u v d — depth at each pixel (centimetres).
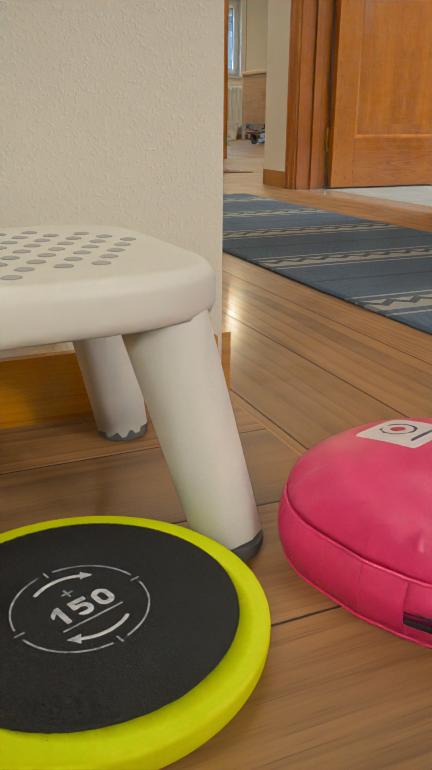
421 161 357.0
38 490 65.0
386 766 37.4
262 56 1117.9
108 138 73.7
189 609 44.5
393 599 45.7
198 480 52.1
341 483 50.3
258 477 67.5
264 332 113.2
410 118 347.2
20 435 76.3
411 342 108.4
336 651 45.5
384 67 333.4
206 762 37.6
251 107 898.8
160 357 49.4
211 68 75.5
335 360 100.2
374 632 47.2
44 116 70.7
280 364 98.5
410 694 42.1
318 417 81.1
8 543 51.3
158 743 35.4
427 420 58.7
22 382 77.1
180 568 48.6
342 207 272.9
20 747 35.0
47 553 50.1
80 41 69.8
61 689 38.2
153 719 36.6
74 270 47.1
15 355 77.1
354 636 46.8
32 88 69.5
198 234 80.8
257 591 46.8
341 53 322.6
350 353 103.3
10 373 76.3
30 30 67.8
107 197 75.6
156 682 38.7
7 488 65.4
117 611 44.3
